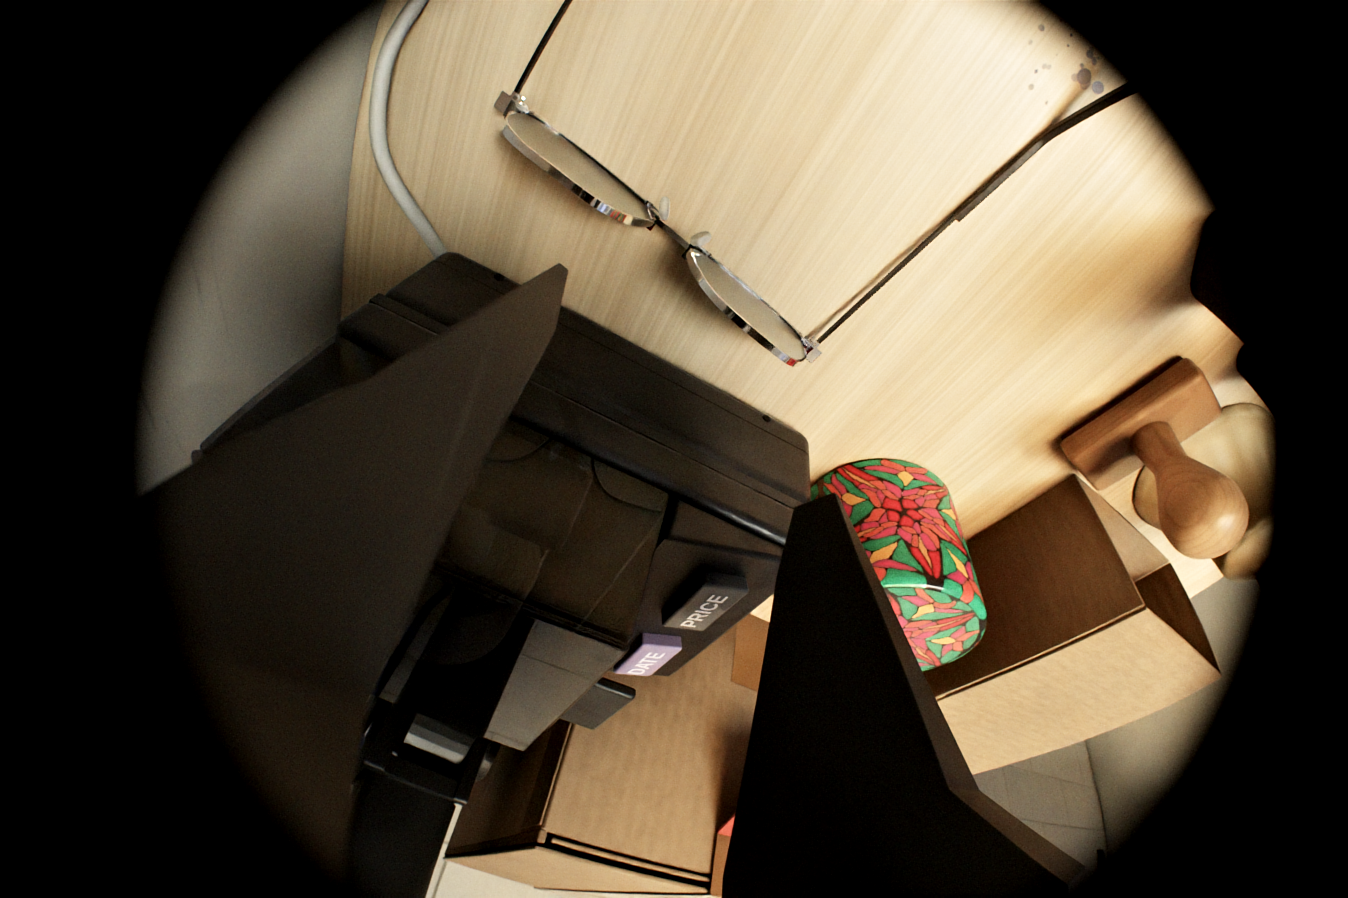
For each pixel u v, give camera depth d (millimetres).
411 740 254
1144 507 220
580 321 191
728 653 305
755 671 306
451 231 186
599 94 150
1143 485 214
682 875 213
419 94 153
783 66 138
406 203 168
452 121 159
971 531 256
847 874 74
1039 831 803
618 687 149
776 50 136
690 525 155
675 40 137
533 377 161
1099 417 194
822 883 76
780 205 166
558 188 171
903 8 123
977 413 209
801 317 192
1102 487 204
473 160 167
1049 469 222
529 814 217
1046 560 212
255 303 163
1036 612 204
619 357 189
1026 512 234
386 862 208
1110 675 197
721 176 162
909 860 69
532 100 152
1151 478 209
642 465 158
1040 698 216
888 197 159
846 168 155
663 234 178
